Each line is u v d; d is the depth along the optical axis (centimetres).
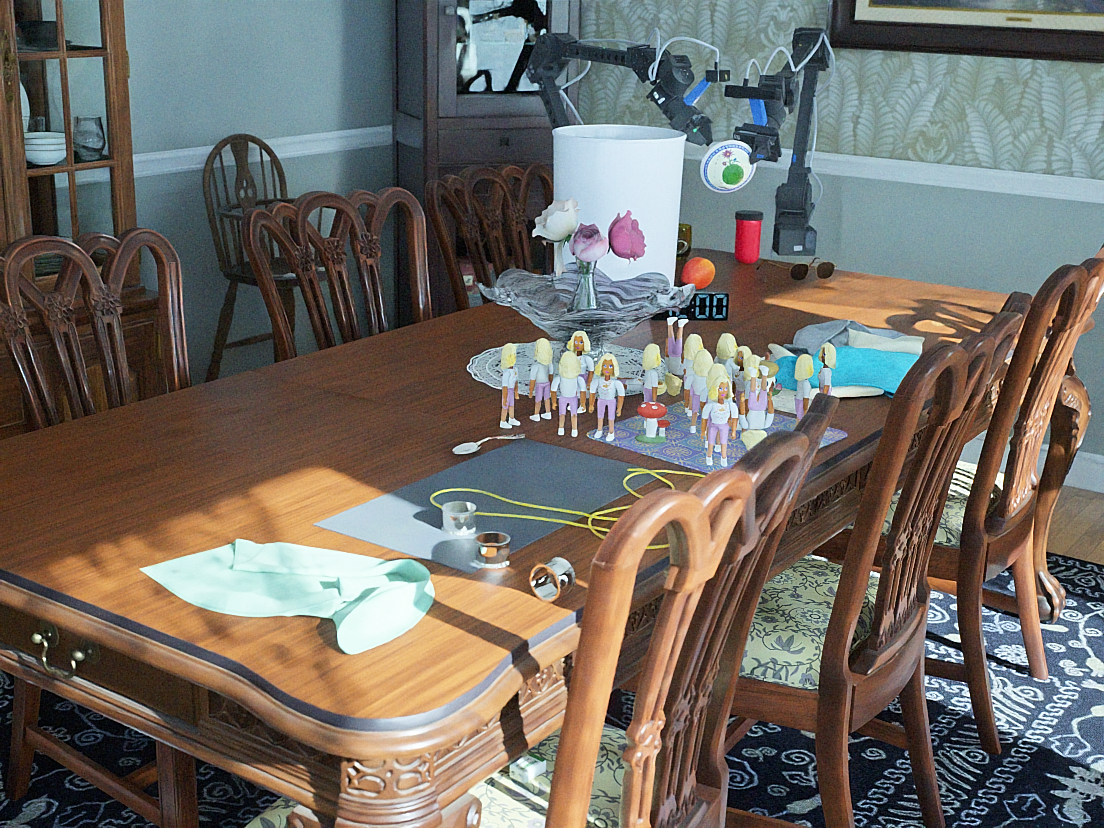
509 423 239.5
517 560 185.7
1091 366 439.7
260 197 474.1
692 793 189.2
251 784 277.7
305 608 168.3
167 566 181.0
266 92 467.7
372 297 326.1
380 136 514.2
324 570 178.7
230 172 461.6
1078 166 428.6
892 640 239.2
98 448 223.3
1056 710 312.8
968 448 466.2
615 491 210.0
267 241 480.3
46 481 209.0
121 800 245.8
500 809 187.5
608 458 224.4
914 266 464.1
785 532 222.5
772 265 370.3
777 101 327.4
